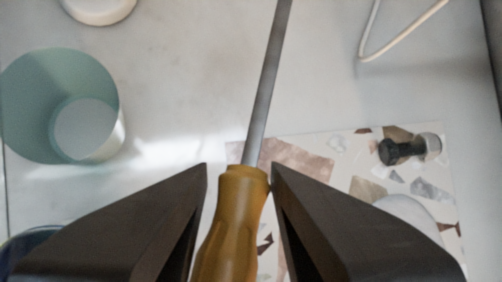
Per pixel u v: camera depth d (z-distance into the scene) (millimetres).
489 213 414
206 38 385
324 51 404
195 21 385
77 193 351
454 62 427
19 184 344
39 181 347
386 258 75
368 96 406
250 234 133
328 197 106
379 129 403
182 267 114
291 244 120
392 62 415
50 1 365
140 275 76
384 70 413
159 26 379
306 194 109
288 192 117
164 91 373
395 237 83
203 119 376
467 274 401
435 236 398
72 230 85
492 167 421
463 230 407
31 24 360
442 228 402
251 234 133
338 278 77
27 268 71
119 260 74
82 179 353
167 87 374
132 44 373
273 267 370
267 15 398
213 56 384
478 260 406
